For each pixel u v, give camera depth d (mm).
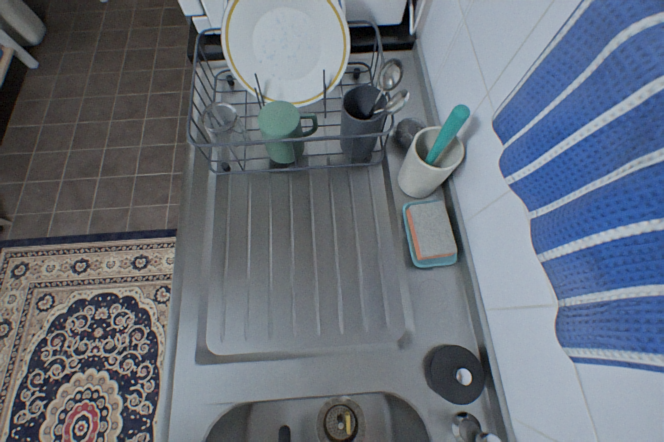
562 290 242
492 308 440
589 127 209
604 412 270
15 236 1458
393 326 492
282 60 542
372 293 511
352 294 510
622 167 192
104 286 1368
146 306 1337
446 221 505
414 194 548
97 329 1305
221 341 485
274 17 482
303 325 493
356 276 520
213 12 626
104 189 1543
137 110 1712
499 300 421
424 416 443
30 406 1207
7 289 1364
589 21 202
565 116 225
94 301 1345
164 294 1355
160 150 1621
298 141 529
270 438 609
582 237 217
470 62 455
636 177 180
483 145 435
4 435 1173
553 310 322
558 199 248
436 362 449
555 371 325
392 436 606
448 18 516
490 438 369
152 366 1254
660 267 172
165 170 1579
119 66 1824
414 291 504
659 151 168
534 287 349
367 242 541
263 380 459
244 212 562
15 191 1540
